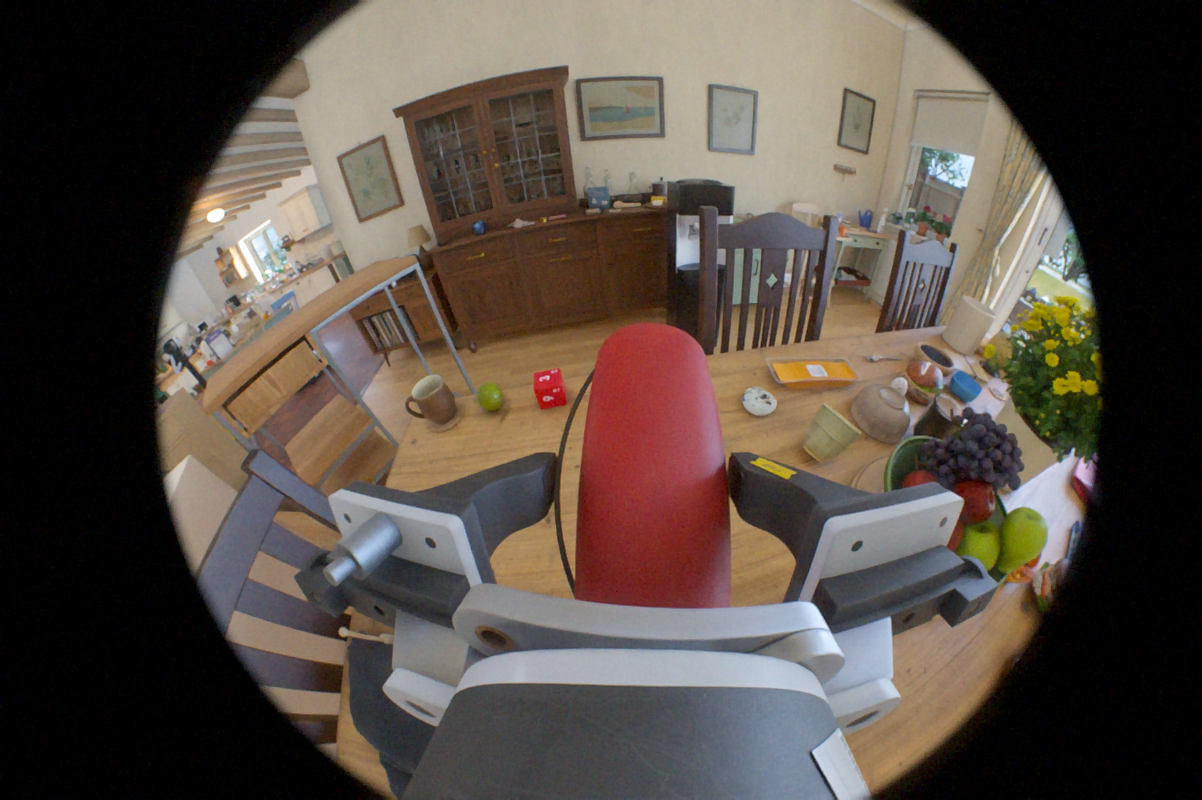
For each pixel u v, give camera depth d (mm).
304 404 1879
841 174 1981
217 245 2297
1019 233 923
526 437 565
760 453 504
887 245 2175
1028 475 278
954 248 654
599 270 1942
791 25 1079
